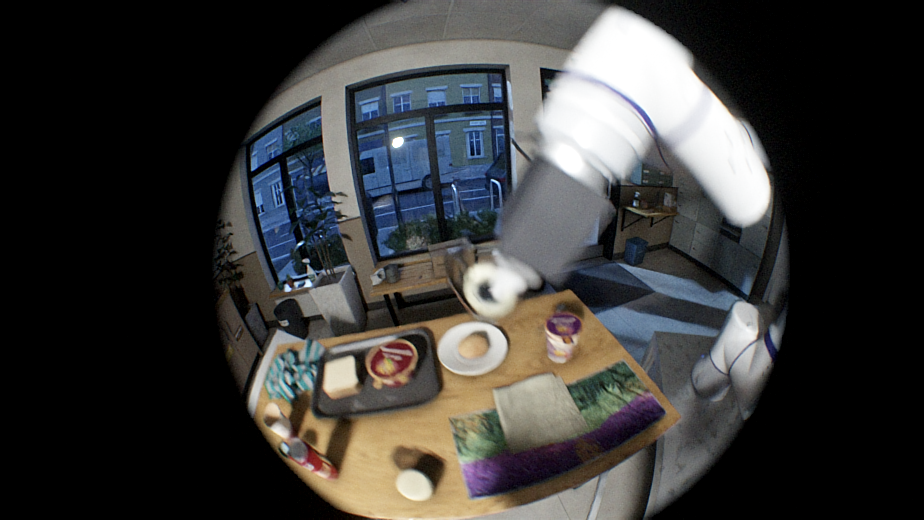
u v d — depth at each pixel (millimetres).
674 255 3046
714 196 167
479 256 2068
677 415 366
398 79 1511
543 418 436
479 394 507
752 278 1699
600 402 454
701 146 131
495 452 375
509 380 539
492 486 308
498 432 417
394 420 433
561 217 167
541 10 866
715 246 2297
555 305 786
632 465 867
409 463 341
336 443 343
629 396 450
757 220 1493
